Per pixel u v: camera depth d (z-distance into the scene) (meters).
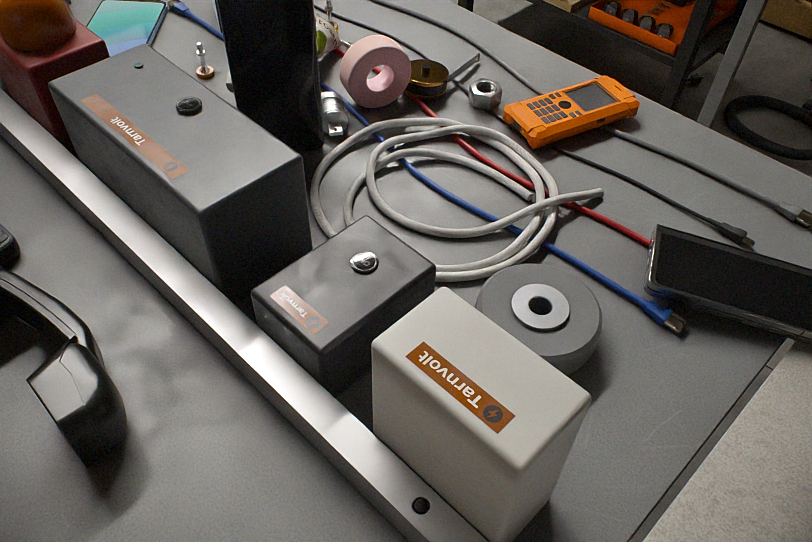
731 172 0.667
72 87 0.552
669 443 0.476
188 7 0.846
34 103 0.617
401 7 0.849
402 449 0.422
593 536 0.433
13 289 0.494
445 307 0.389
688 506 0.447
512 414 0.345
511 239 0.601
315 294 0.471
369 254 0.494
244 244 0.511
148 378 0.499
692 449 0.474
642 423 0.486
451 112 0.720
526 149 0.683
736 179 0.660
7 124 0.639
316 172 0.640
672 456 0.470
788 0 2.526
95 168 0.588
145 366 0.506
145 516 0.434
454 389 0.354
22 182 0.632
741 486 0.457
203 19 0.828
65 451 0.461
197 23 0.822
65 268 0.566
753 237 0.610
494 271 0.567
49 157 0.610
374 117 0.711
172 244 0.544
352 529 0.431
